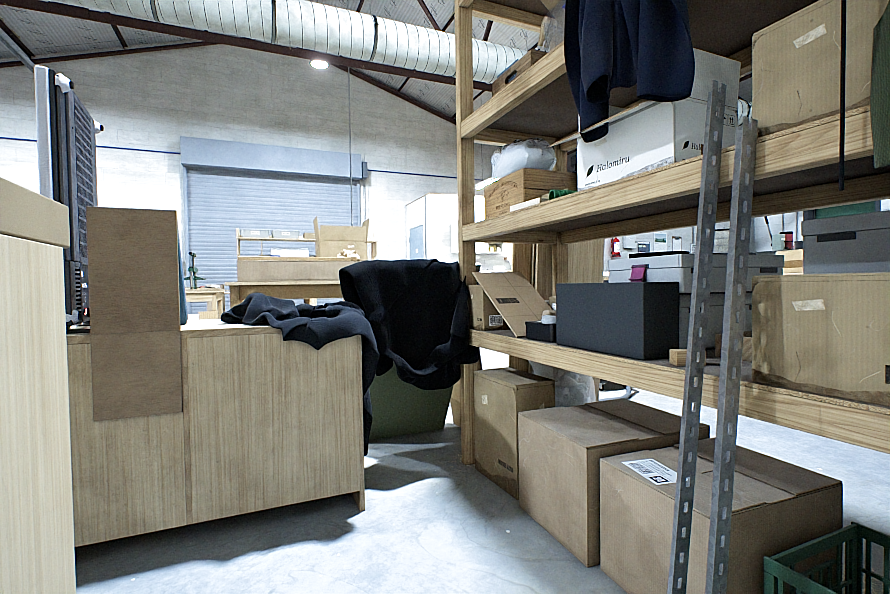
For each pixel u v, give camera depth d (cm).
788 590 106.8
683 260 119.3
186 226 804.2
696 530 100.6
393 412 242.4
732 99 115.4
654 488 111.7
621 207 120.1
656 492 111.1
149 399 139.8
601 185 123.7
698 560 100.3
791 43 81.3
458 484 189.5
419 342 204.0
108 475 136.6
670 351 108.8
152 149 789.0
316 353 160.4
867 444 71.1
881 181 111.7
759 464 124.6
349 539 149.6
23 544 24.2
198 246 816.1
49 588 27.0
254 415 152.6
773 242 556.4
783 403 82.3
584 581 126.6
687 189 99.3
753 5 119.7
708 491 109.1
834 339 76.4
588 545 132.6
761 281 87.1
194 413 145.5
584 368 131.9
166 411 141.7
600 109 115.7
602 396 331.6
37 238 26.7
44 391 27.1
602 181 128.4
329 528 156.6
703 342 90.9
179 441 143.9
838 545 107.8
